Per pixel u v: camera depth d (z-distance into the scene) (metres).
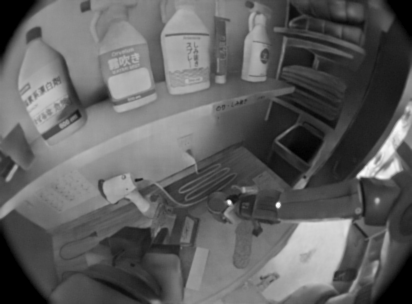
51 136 0.102
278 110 0.863
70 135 0.130
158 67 0.290
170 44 0.154
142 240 0.083
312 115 0.439
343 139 0.860
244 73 0.299
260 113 0.732
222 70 0.254
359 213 0.083
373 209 0.067
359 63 0.266
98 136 0.128
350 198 0.104
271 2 0.289
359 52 0.161
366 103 0.498
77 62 0.152
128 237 0.079
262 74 0.300
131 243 0.073
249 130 0.770
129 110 0.179
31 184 0.056
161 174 0.542
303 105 0.504
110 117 0.165
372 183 0.081
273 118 0.886
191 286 0.253
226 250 0.366
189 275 0.284
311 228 1.016
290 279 0.650
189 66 0.189
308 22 0.281
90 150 0.112
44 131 0.089
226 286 0.264
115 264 0.050
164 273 0.064
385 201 0.053
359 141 0.406
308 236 0.955
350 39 0.184
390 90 0.151
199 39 0.166
